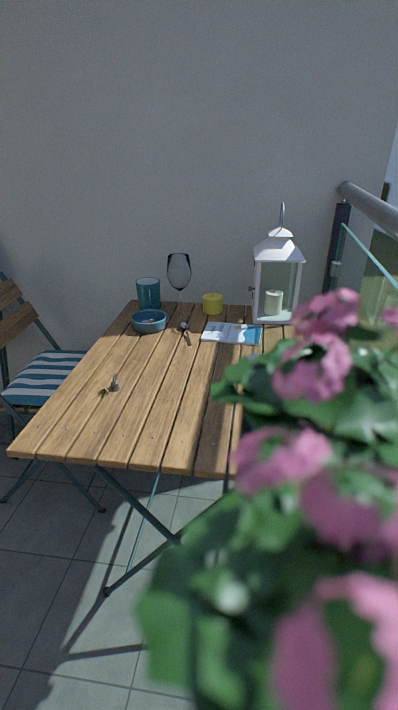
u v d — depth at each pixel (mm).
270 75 1062
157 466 685
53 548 1318
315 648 126
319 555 202
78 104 1165
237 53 1049
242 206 1240
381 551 158
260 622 196
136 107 1146
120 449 720
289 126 1114
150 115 1151
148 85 1115
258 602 201
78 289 1478
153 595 208
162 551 225
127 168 1234
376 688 147
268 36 1023
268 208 1232
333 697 150
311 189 1187
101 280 1445
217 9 1011
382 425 307
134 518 1417
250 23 1015
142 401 850
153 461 693
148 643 192
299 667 126
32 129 1219
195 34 1042
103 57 1098
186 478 1579
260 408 333
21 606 1160
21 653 1058
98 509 1435
